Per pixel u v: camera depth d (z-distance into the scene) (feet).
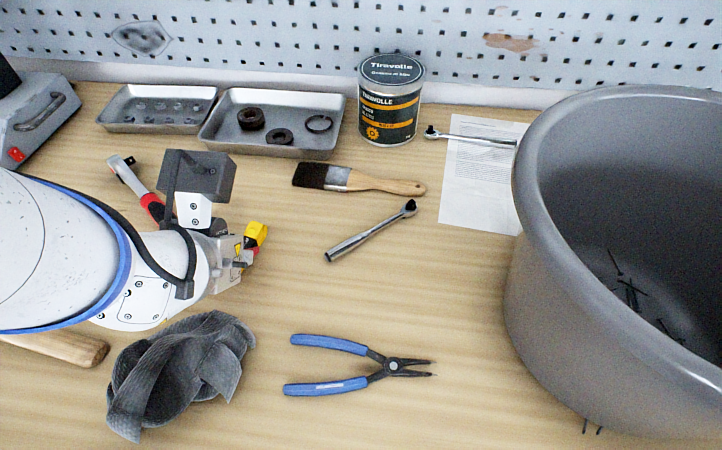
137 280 0.914
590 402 1.176
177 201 1.263
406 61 2.188
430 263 1.792
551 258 0.876
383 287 1.710
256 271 1.764
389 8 2.135
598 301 0.792
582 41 2.152
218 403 1.400
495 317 1.617
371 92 2.085
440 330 1.580
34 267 0.578
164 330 1.572
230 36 2.365
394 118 2.170
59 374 1.467
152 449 1.306
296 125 2.466
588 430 1.344
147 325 0.964
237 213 1.991
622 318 0.763
